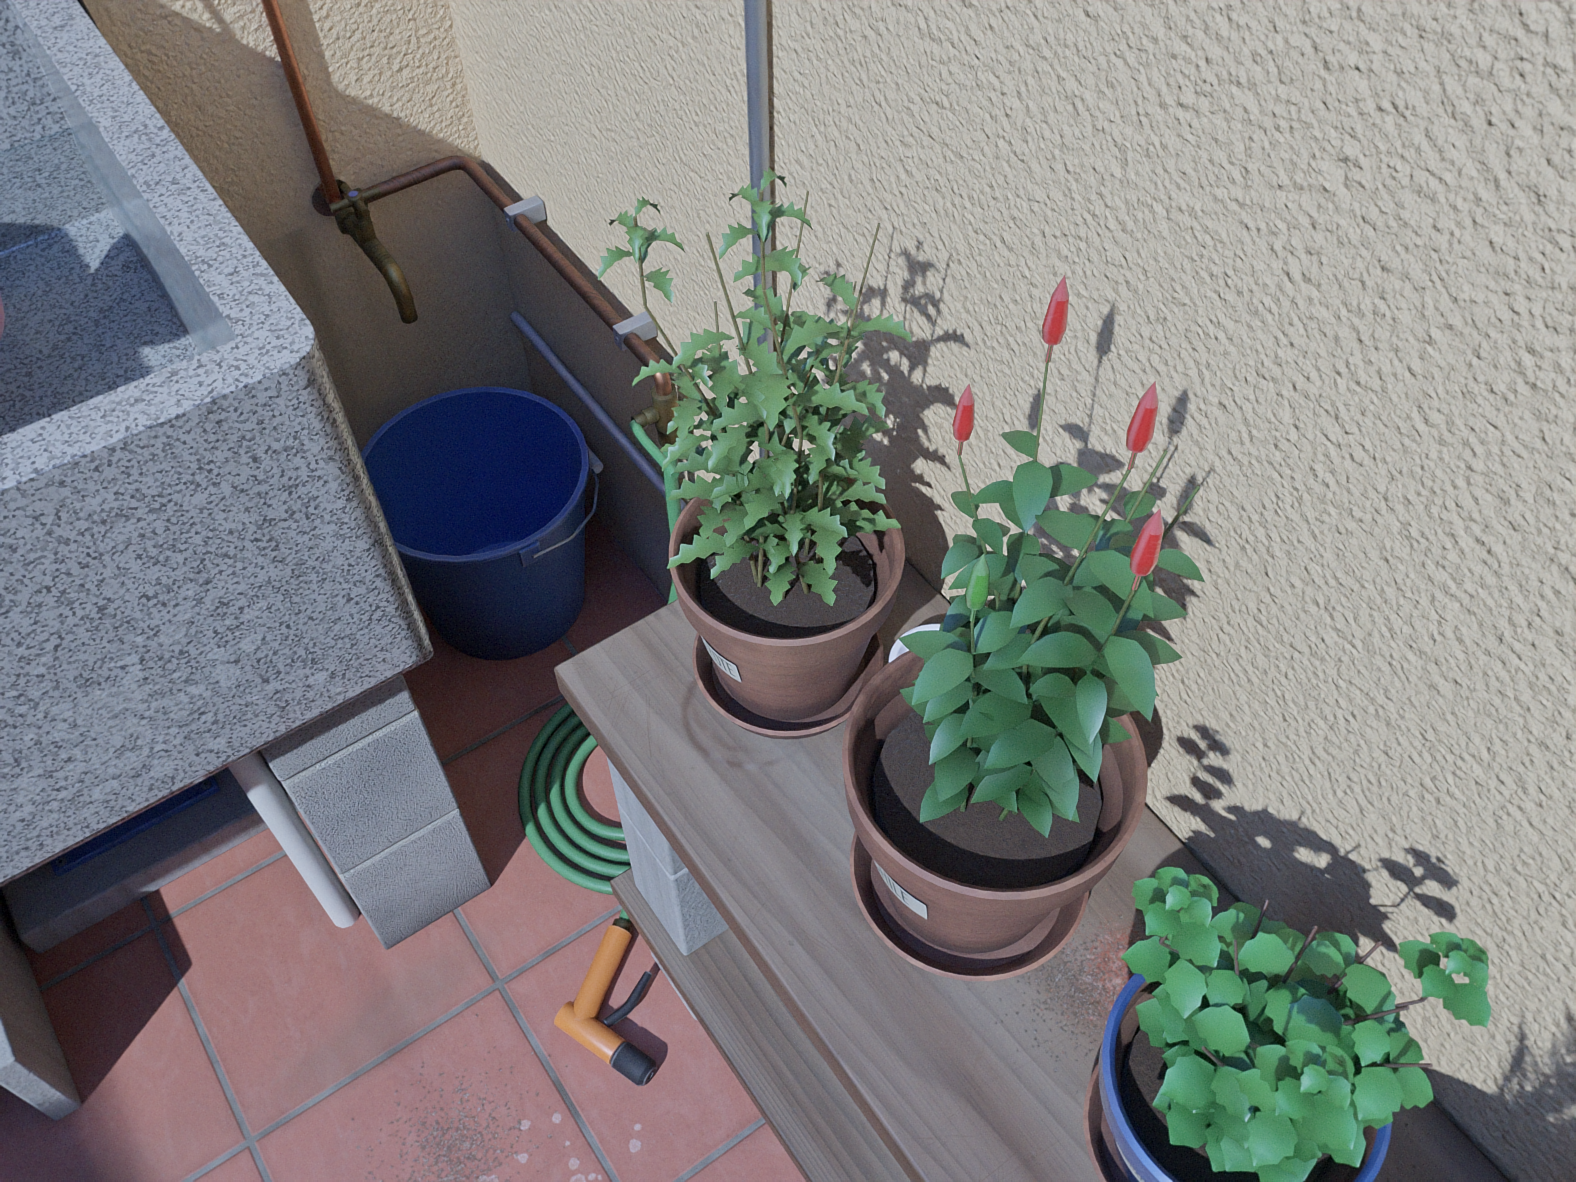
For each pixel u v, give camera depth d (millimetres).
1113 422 835
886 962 944
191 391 860
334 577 1026
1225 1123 688
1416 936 825
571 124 1346
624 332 1387
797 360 832
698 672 1061
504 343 1854
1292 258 655
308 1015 1526
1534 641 642
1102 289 784
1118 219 745
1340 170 607
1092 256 778
